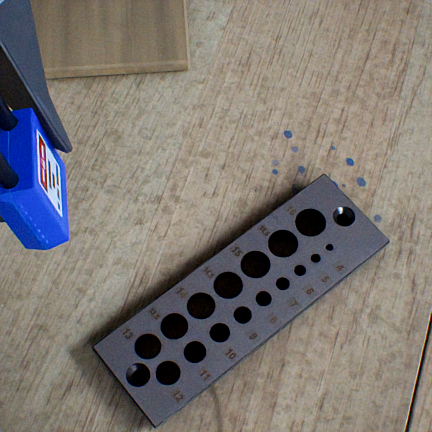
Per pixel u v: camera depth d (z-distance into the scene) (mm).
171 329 455
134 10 528
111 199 486
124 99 513
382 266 471
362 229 469
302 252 463
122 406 438
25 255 471
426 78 522
